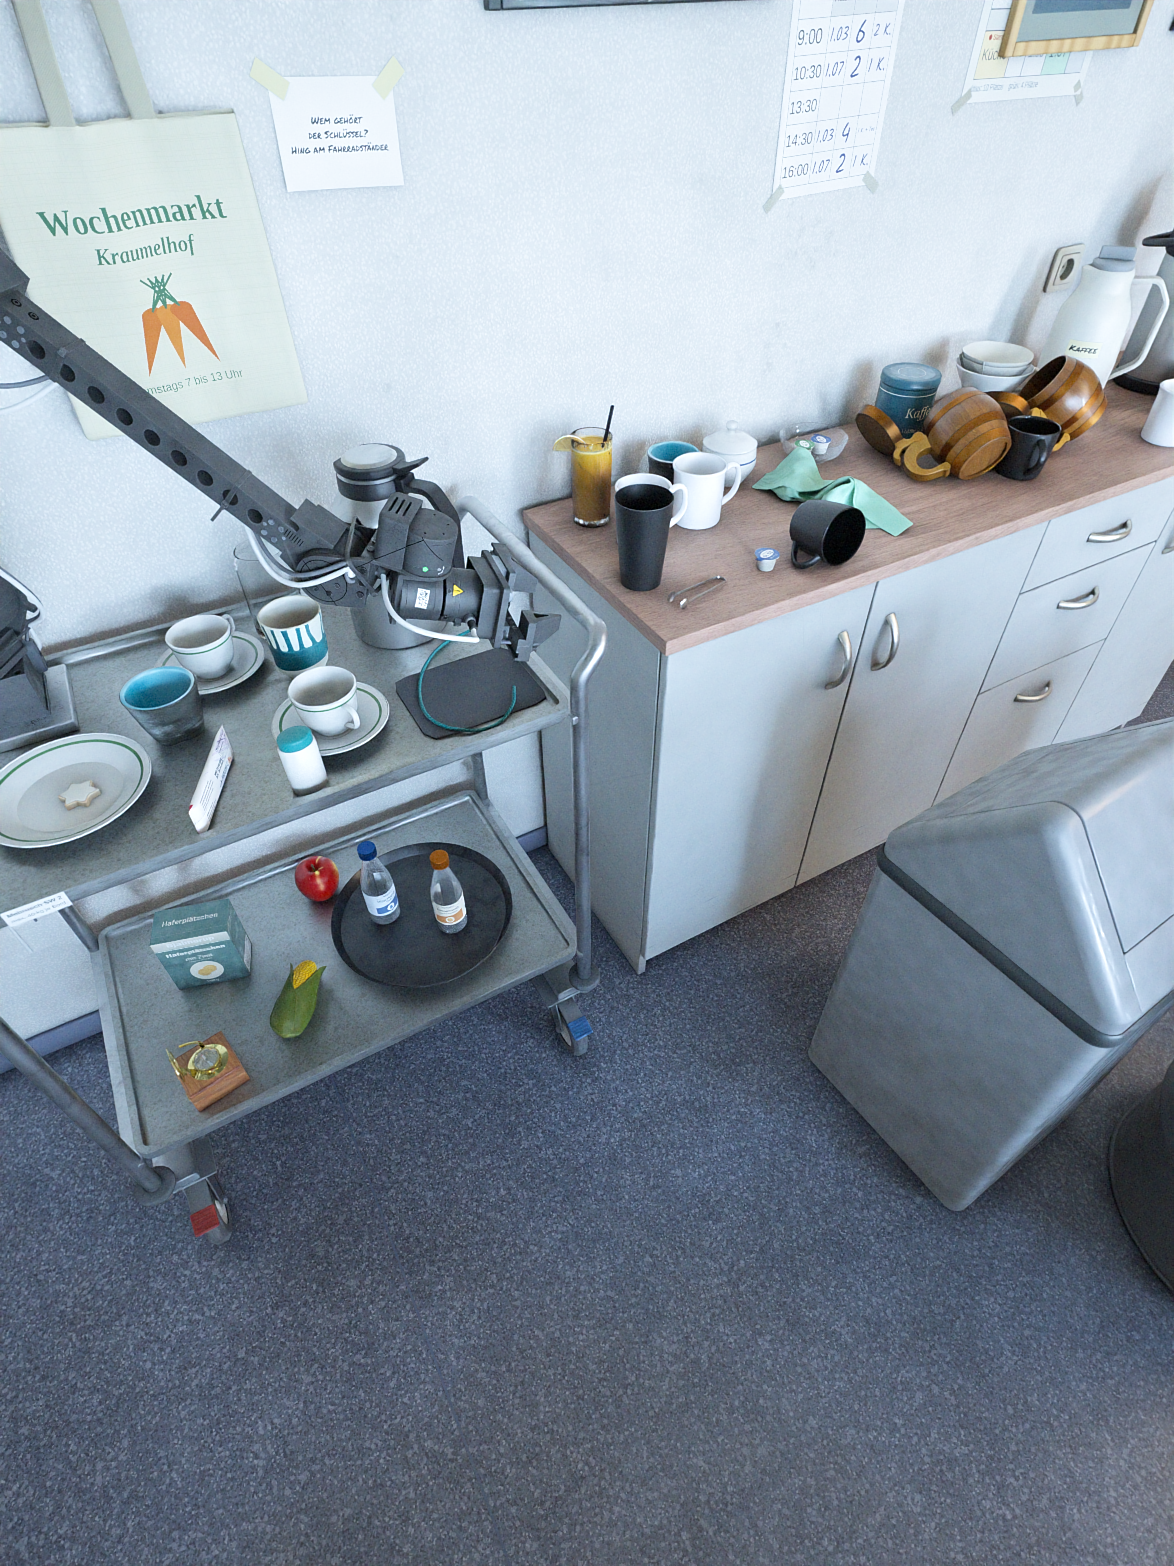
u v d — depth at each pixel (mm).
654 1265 1397
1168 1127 1331
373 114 1005
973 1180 1346
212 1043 1312
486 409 1304
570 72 1079
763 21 1154
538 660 1187
